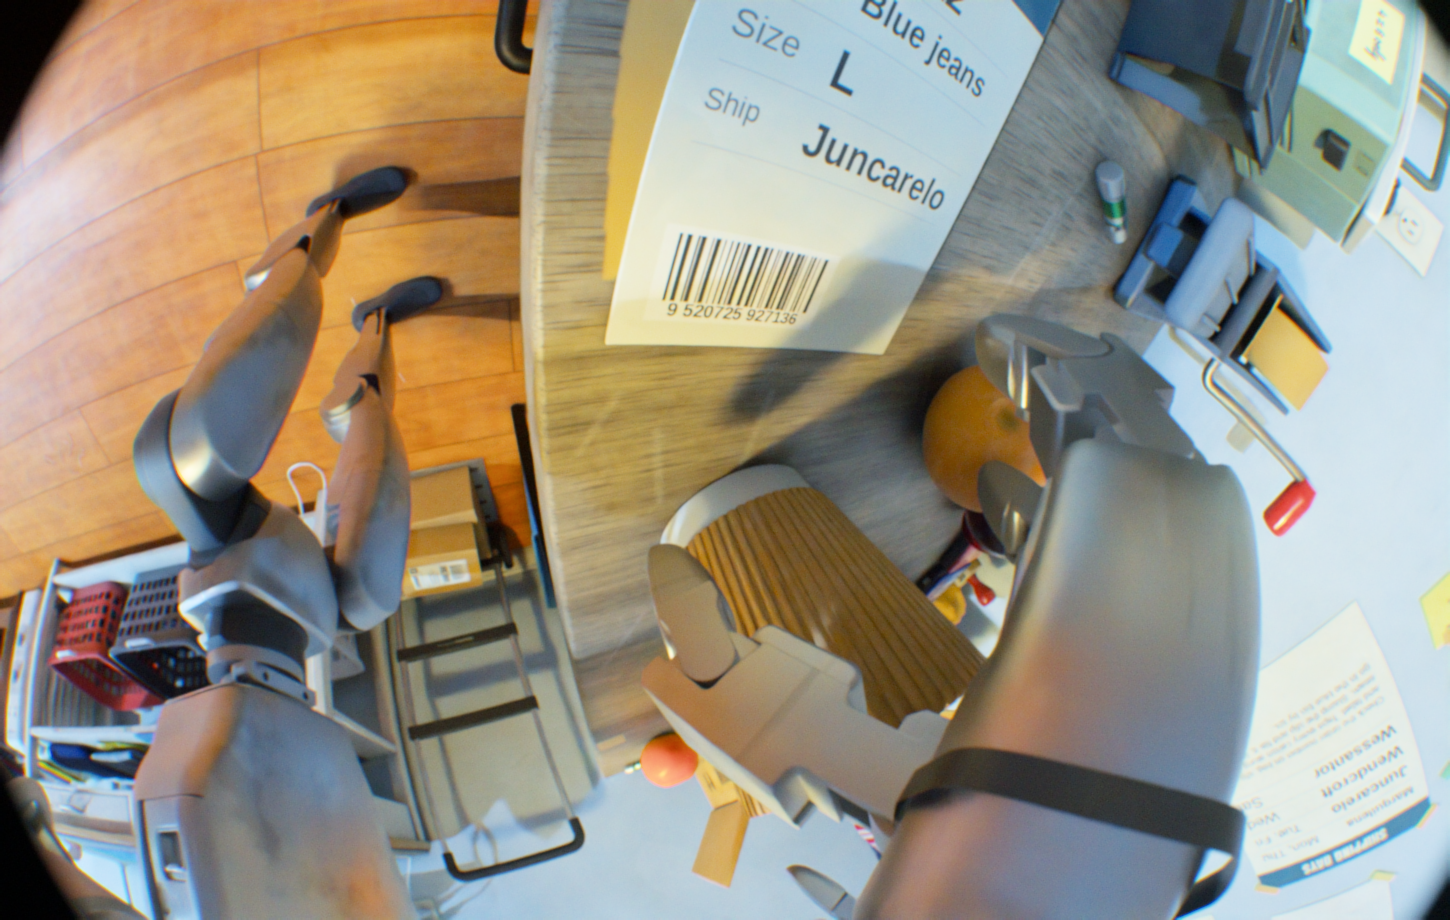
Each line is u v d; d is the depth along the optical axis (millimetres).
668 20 62
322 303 350
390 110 499
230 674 175
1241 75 57
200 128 274
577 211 84
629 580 201
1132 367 79
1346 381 208
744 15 66
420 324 811
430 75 495
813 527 159
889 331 161
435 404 958
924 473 283
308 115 410
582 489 145
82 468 341
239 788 109
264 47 269
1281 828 219
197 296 449
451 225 712
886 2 71
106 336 306
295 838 123
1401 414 149
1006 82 99
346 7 318
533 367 108
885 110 94
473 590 1324
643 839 957
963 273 159
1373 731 141
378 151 536
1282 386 198
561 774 1024
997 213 142
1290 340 183
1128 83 104
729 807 489
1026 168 131
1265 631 308
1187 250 161
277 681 199
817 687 72
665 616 95
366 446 451
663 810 1027
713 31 66
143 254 309
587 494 148
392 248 673
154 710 531
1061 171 139
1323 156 79
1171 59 79
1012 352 115
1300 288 236
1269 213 242
